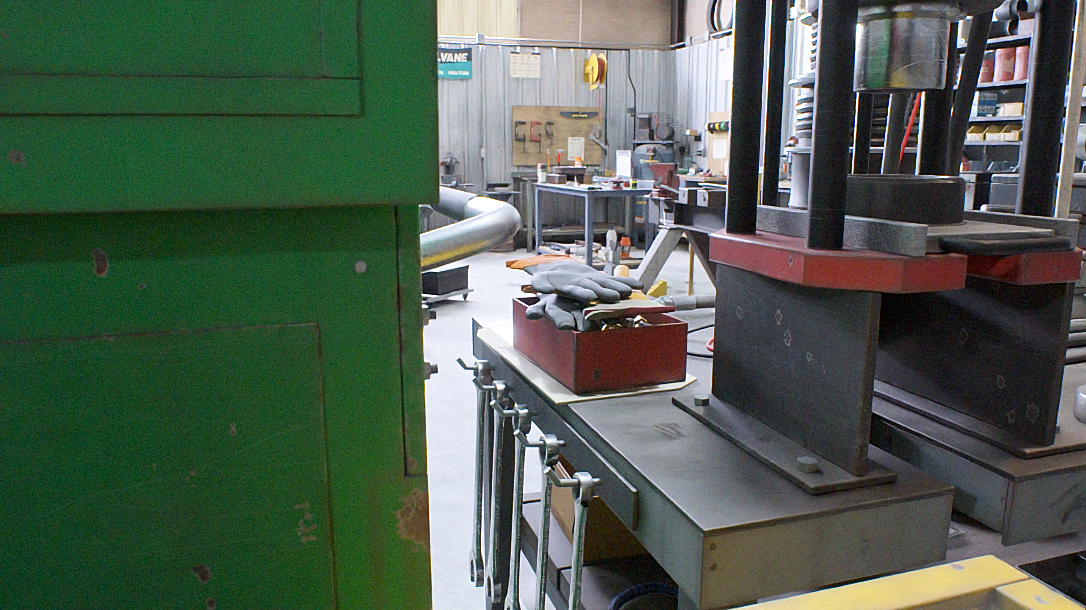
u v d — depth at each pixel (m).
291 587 0.459
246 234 0.418
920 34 0.699
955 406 0.835
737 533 0.603
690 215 4.805
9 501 0.404
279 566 0.455
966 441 0.768
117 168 0.364
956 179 0.714
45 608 0.419
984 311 0.792
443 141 9.304
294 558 0.457
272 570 0.454
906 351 0.900
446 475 2.889
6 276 0.387
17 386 0.395
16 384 0.395
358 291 0.441
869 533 0.645
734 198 0.792
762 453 0.721
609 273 6.281
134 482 0.422
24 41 0.339
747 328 0.818
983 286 0.791
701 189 4.293
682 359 0.955
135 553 0.429
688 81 9.519
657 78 9.940
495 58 9.306
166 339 0.413
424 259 0.508
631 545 1.217
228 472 0.436
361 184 0.399
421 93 0.397
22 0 0.335
